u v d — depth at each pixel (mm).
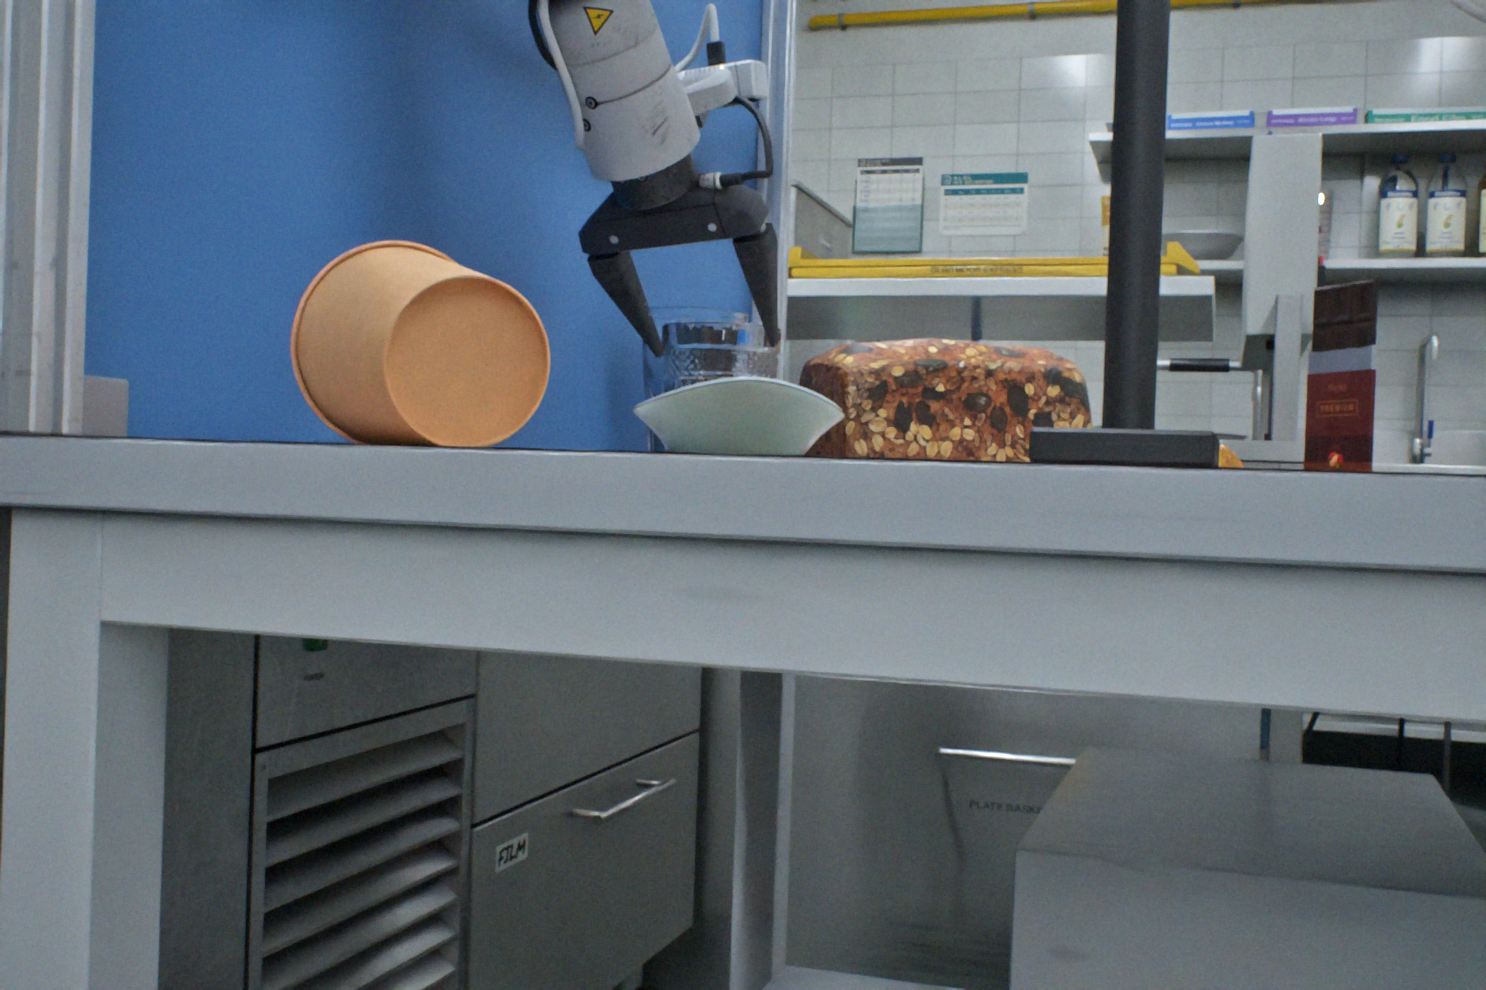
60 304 657
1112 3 4709
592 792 1769
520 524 569
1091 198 4776
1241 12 4648
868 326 2528
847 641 541
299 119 858
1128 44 533
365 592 601
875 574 538
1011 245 4848
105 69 714
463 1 1028
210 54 784
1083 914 934
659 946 2006
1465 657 479
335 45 889
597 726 1776
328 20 881
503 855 1550
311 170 871
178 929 1063
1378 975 882
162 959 1048
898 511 525
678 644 560
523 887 1599
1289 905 897
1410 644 484
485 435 664
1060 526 508
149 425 751
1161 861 924
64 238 657
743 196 1014
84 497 630
